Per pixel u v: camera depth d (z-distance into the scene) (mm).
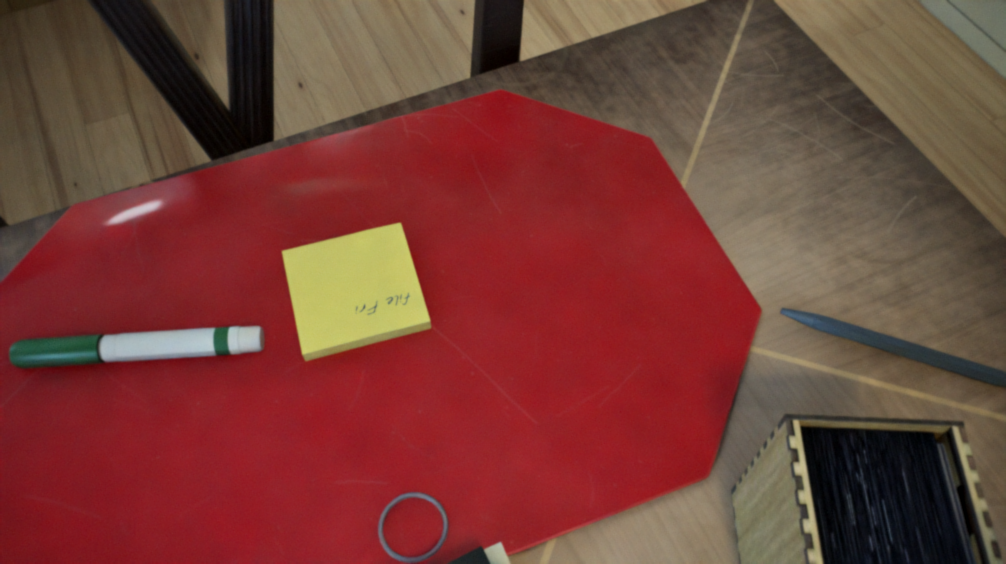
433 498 441
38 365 477
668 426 468
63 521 438
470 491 447
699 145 585
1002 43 1658
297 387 480
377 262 516
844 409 477
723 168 574
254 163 570
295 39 1736
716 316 507
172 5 1790
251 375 484
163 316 505
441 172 567
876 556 338
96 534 434
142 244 533
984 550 336
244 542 432
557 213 549
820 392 483
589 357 491
